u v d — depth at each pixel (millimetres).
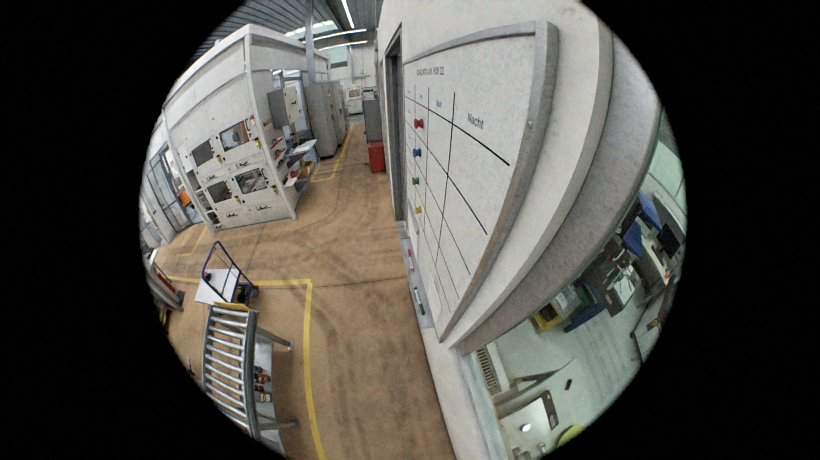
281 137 2439
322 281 1940
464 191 294
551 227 148
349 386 1113
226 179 1952
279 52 1711
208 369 415
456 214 344
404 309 1736
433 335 846
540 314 1430
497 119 172
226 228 2499
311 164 3160
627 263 619
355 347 1415
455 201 340
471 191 270
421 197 636
